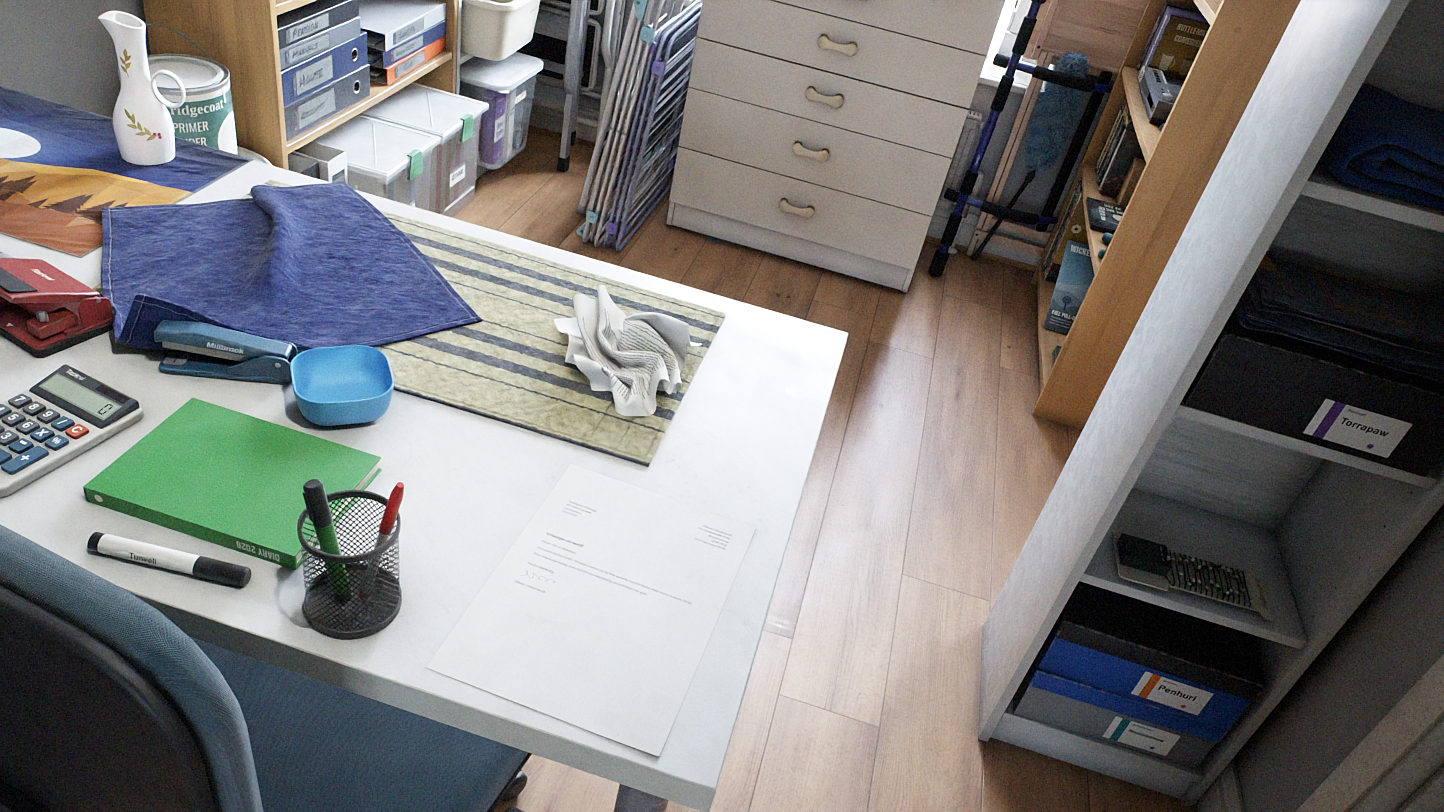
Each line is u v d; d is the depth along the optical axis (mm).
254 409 1061
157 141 1405
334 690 1133
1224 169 1401
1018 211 3095
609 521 1023
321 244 1326
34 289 1037
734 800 1623
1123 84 2905
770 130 2881
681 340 1238
